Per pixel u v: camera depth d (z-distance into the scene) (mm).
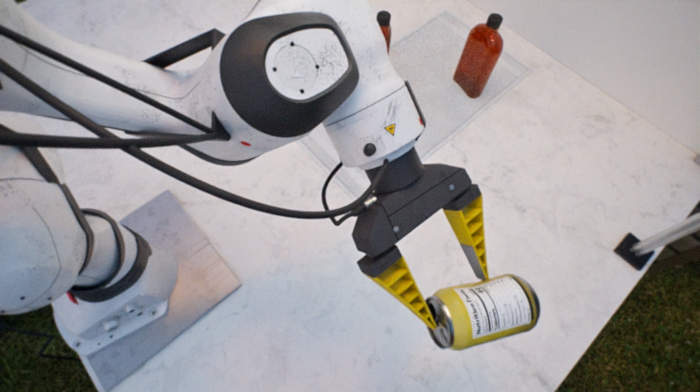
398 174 366
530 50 1088
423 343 723
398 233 372
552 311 758
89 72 216
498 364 711
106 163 881
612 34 926
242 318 735
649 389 1392
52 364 1375
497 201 865
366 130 339
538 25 1054
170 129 345
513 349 723
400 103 344
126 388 675
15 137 128
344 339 723
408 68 1039
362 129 339
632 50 913
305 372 695
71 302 641
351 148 352
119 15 1105
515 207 860
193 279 756
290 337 722
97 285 589
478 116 975
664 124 957
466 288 418
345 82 296
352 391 683
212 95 280
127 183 859
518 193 876
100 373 676
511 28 1121
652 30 859
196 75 319
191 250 783
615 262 808
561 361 716
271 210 202
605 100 1011
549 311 757
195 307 732
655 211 865
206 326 726
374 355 711
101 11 1110
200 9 1126
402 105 345
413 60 1053
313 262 789
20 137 129
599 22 932
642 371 1422
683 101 895
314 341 720
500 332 400
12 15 242
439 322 409
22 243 395
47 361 1366
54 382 1350
